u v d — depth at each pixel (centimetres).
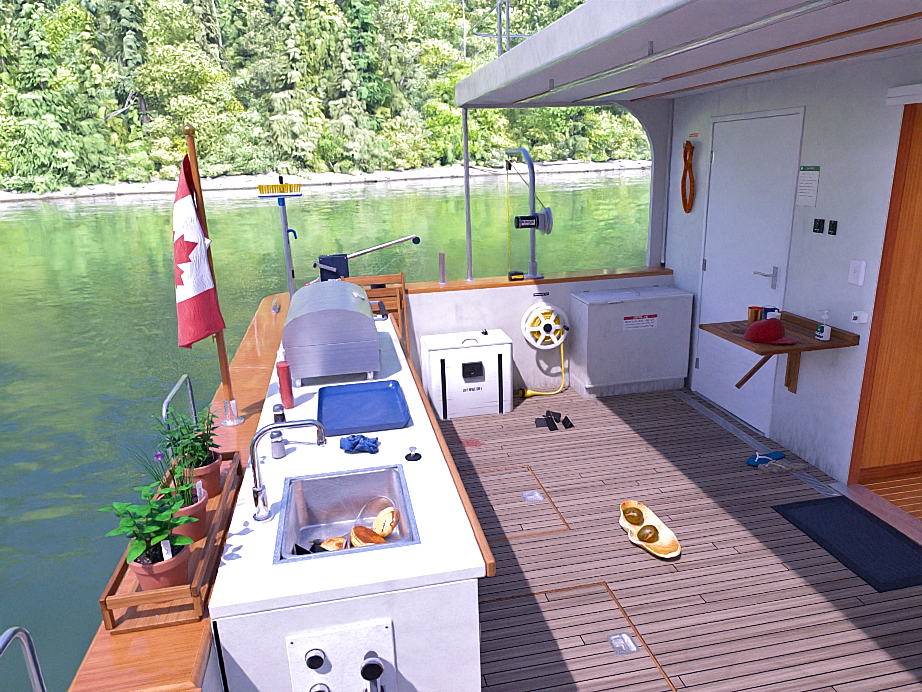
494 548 294.3
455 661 141.9
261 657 132.1
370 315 249.4
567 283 476.6
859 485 335.5
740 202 401.8
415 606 135.9
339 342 244.5
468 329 471.5
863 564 272.4
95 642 125.0
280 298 441.2
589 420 431.3
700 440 395.3
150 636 126.1
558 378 496.7
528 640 237.7
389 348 295.8
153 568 129.2
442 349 428.6
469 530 148.8
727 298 424.5
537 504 330.0
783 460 366.1
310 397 237.6
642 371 468.0
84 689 113.7
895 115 287.1
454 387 437.2
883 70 291.2
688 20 188.1
